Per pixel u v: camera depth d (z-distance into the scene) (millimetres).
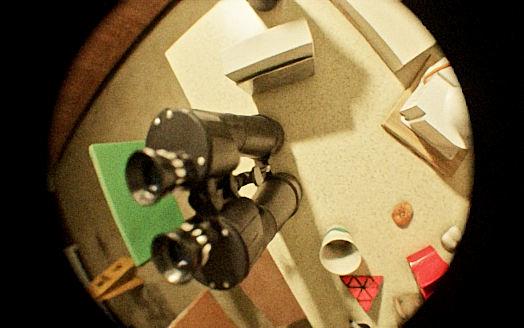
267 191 313
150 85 1464
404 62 286
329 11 365
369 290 369
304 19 272
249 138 266
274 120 406
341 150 393
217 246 158
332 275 428
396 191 367
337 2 342
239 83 354
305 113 408
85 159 1897
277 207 280
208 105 481
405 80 338
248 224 175
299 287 458
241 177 260
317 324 454
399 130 338
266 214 248
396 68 315
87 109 1797
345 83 376
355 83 369
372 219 388
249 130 265
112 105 1645
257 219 192
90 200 1951
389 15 281
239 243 153
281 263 466
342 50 369
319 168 412
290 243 453
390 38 287
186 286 1593
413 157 349
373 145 372
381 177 374
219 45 453
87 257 2198
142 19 1227
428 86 256
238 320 1456
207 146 152
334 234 353
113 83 1616
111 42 1242
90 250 2124
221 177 204
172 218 646
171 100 1410
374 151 373
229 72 321
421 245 358
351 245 375
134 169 137
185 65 491
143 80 1485
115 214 500
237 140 236
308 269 446
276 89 422
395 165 362
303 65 331
